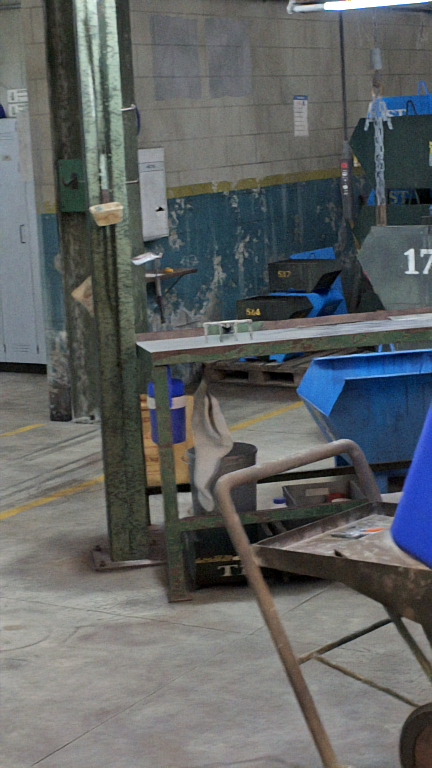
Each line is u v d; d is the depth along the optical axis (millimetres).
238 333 6700
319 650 4237
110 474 6137
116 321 6043
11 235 10956
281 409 9277
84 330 9198
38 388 10480
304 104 11466
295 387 9986
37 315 10957
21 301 11011
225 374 10359
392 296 8251
